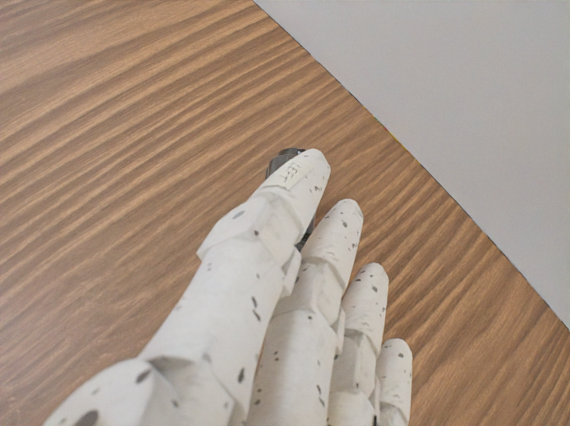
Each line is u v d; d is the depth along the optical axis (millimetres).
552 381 192
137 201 170
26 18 190
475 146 186
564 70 133
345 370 76
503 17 138
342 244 90
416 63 182
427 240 203
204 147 189
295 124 209
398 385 91
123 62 195
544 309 208
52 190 161
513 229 198
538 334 201
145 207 170
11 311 139
